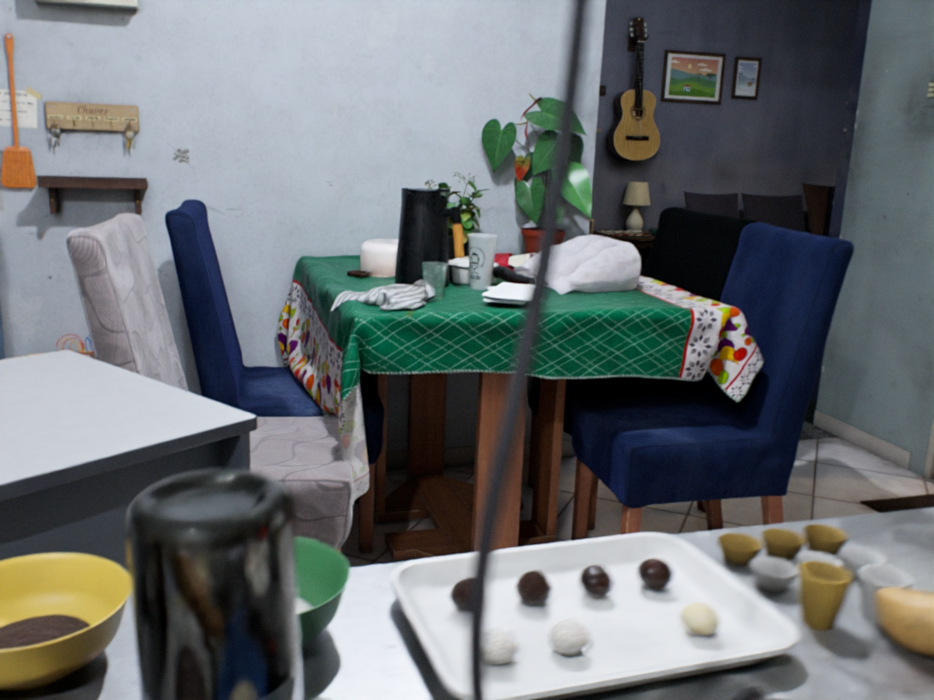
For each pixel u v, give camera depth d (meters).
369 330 2.030
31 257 2.750
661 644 0.610
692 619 0.614
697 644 0.611
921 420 3.413
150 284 2.132
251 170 2.881
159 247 2.853
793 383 2.297
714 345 2.302
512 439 0.280
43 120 2.673
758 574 0.690
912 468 3.463
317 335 2.513
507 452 0.280
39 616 0.592
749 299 2.544
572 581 0.692
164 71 2.739
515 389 0.280
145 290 2.066
